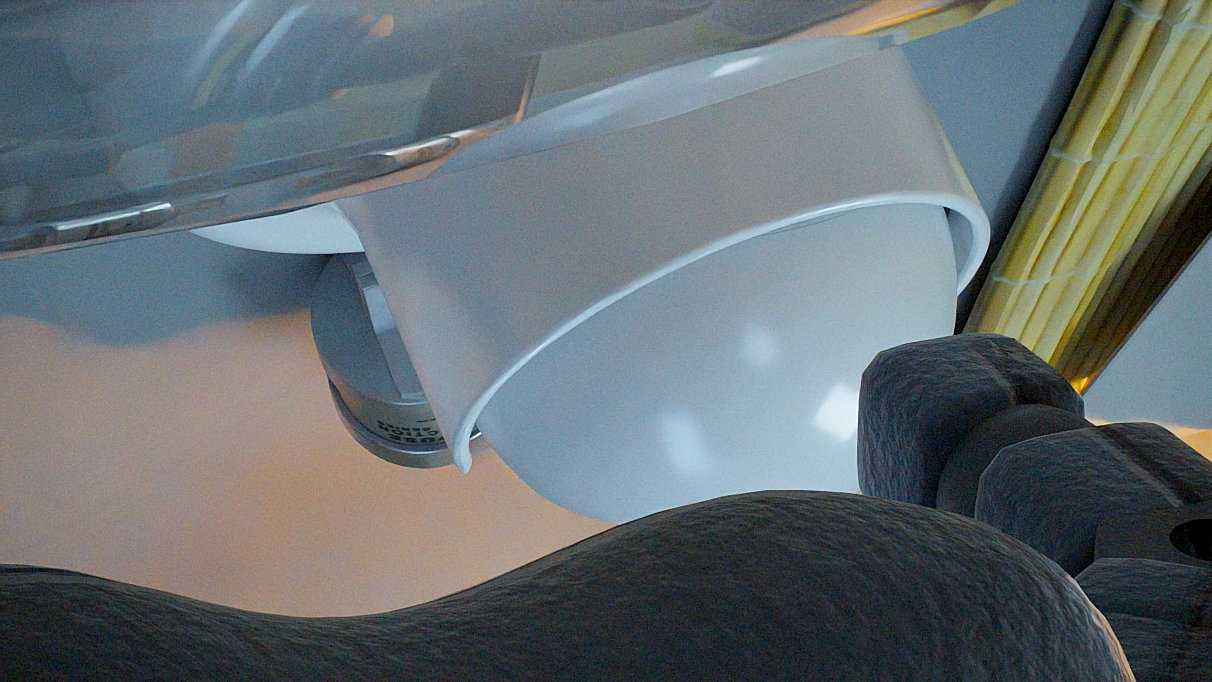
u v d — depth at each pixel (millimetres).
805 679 156
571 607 156
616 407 326
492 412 338
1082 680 166
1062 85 524
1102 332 630
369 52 335
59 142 401
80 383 471
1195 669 197
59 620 145
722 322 322
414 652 153
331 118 343
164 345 471
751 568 159
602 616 156
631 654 154
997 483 229
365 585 612
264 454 528
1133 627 202
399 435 469
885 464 248
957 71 500
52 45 379
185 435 506
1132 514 220
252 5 328
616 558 160
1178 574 209
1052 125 538
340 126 343
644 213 320
